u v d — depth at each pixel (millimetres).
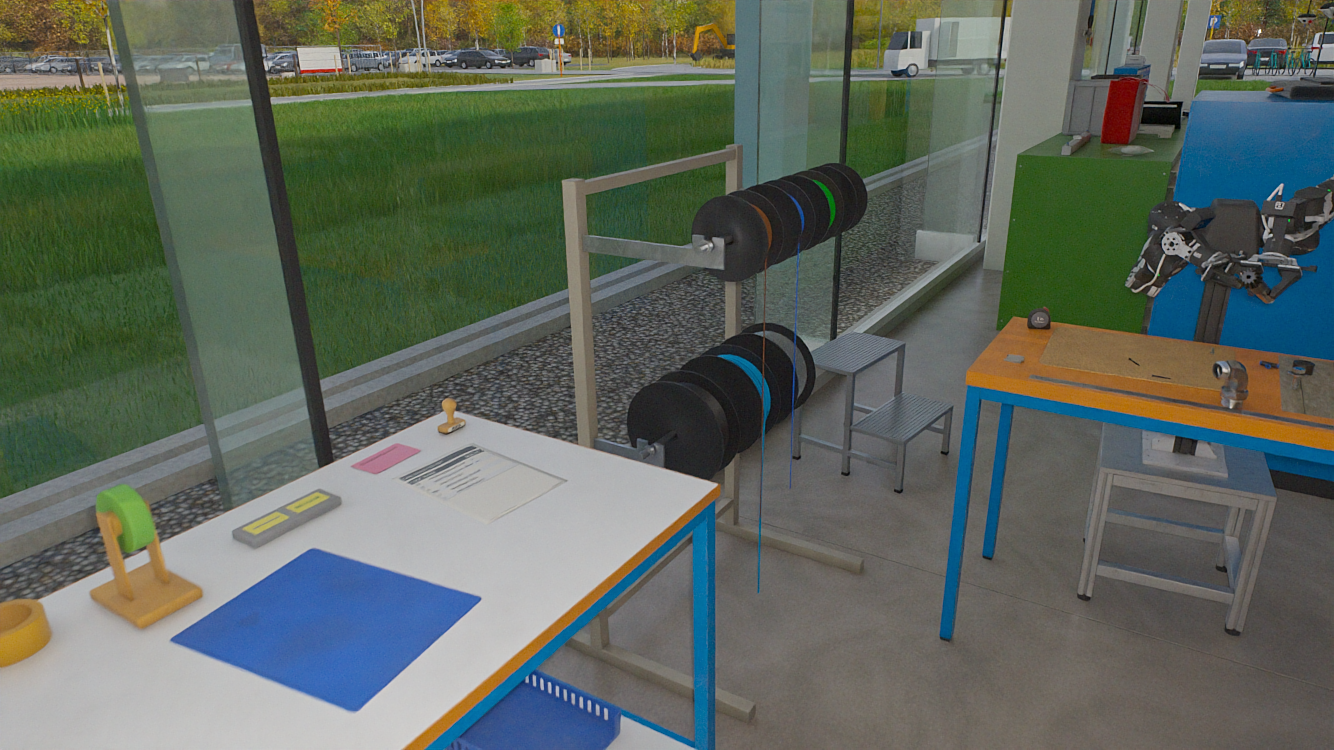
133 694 1178
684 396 2205
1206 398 2070
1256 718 2261
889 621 2663
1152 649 2521
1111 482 2584
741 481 3528
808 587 2836
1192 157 3198
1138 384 2161
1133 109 4802
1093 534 2660
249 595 1386
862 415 4127
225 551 1511
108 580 1434
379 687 1181
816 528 3179
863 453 3491
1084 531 3040
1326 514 3209
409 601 1364
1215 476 2514
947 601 2523
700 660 1838
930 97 25624
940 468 3605
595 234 8312
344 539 1542
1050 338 2492
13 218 8854
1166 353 2358
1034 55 6065
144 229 8862
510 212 9768
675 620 2686
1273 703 2310
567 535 1541
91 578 1441
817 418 4104
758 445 3840
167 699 1168
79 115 22457
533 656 1289
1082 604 2726
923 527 3172
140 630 1309
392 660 1233
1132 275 2381
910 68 40651
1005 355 2374
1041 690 2371
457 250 7908
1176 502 3310
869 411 3911
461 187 11150
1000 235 6565
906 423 3485
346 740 1093
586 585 1398
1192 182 3222
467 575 1430
